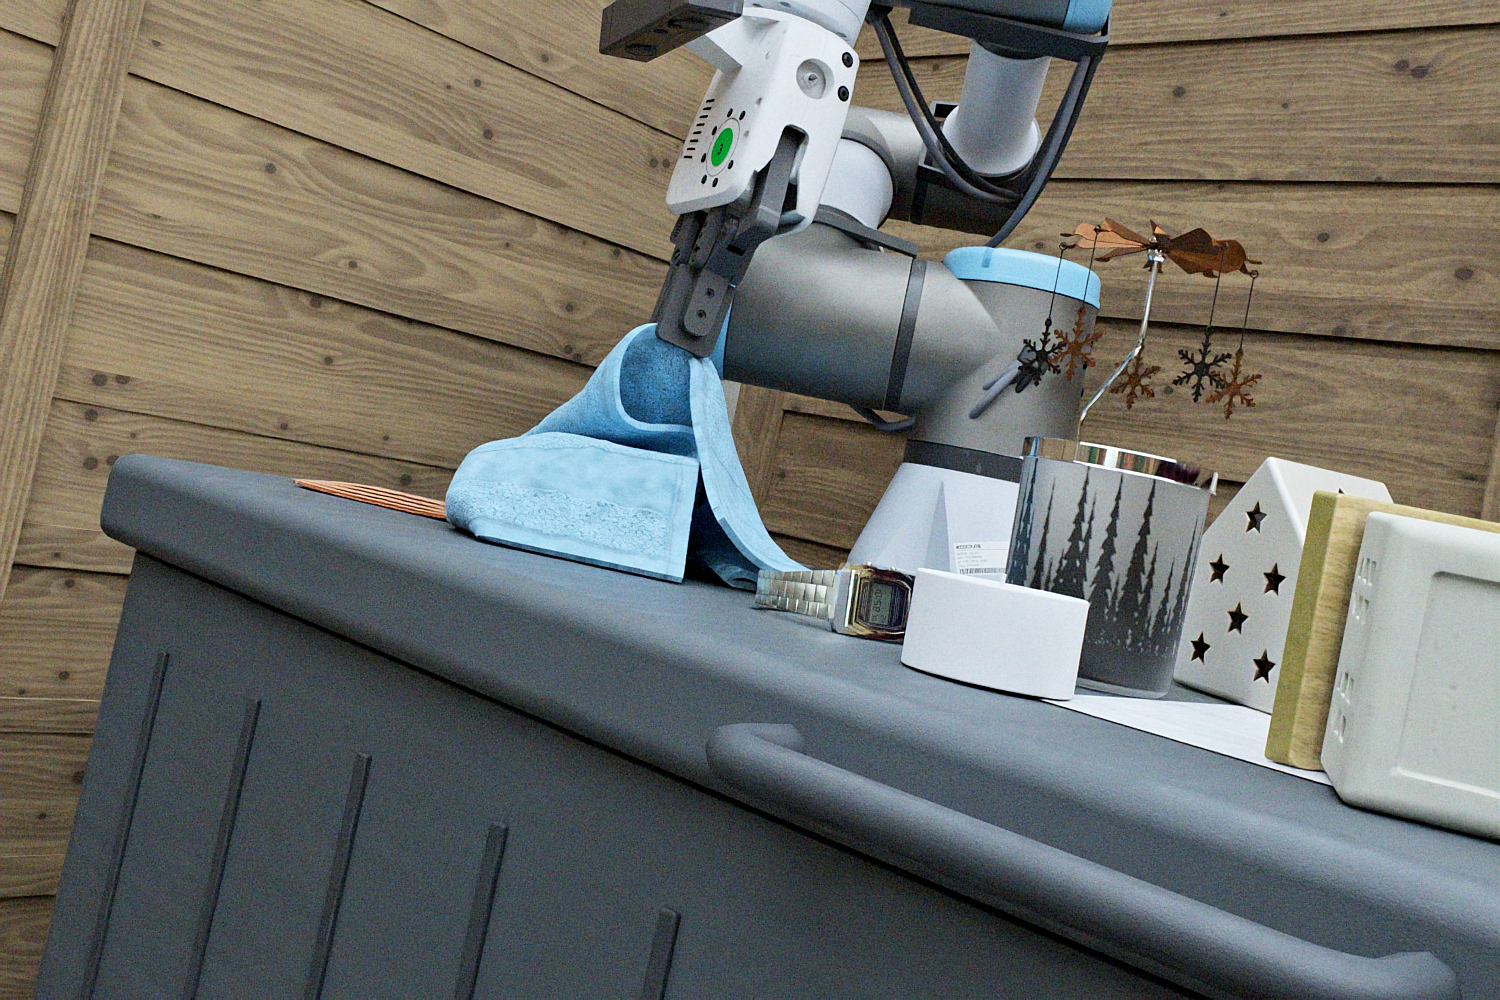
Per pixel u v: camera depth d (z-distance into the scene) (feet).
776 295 2.692
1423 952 1.048
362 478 3.572
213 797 2.254
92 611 3.141
